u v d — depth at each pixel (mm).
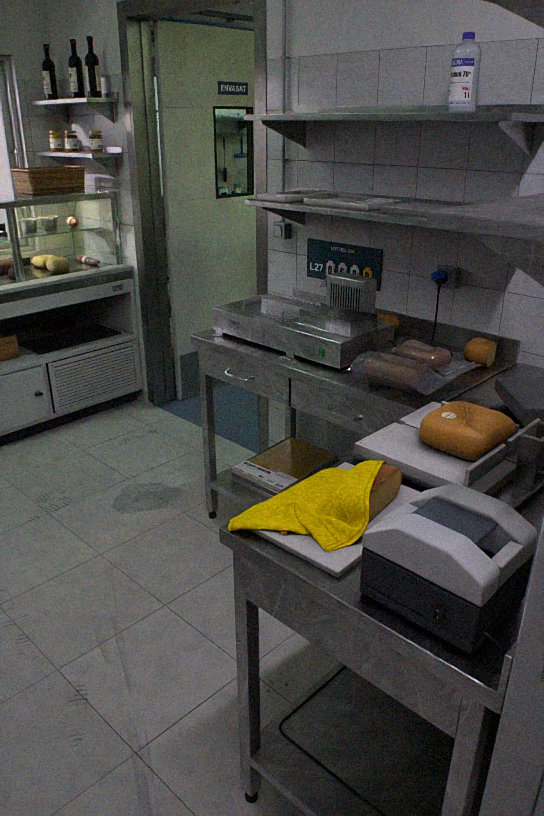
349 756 1624
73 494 3159
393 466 1429
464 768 1086
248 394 4314
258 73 2751
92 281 3681
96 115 3666
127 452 3561
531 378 1970
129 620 2359
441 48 2171
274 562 1269
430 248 2433
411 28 2223
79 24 3528
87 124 3754
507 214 836
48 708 1996
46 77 3652
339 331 2249
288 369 2269
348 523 1327
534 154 2065
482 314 2365
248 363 2442
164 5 3022
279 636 2286
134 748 1868
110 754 1849
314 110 2598
